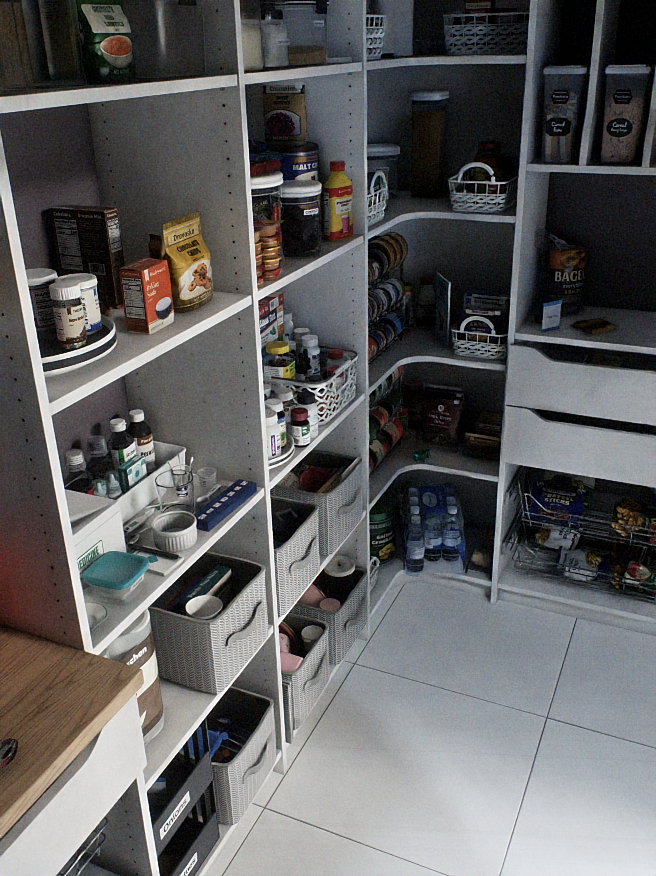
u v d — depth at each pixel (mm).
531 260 2593
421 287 2871
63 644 1410
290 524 2180
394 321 2719
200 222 1669
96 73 1310
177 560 1646
